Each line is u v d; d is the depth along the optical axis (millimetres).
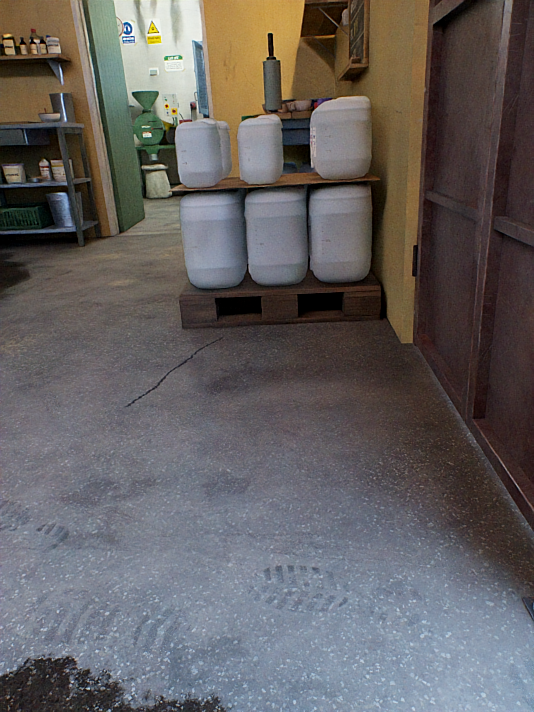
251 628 856
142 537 1066
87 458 1346
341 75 2821
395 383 1644
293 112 3197
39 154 4412
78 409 1601
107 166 4506
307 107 3273
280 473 1239
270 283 2188
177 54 7159
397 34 1827
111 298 2743
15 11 4064
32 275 3338
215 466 1280
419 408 1489
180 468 1281
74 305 2657
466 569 945
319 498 1146
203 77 7124
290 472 1240
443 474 1202
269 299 2180
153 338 2146
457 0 1301
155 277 3121
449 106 1486
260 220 2087
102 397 1667
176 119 6972
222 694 761
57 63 4156
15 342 2191
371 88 2408
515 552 977
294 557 992
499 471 1137
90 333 2246
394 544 1009
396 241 1963
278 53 4110
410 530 1042
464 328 1423
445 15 1404
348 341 1996
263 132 1974
